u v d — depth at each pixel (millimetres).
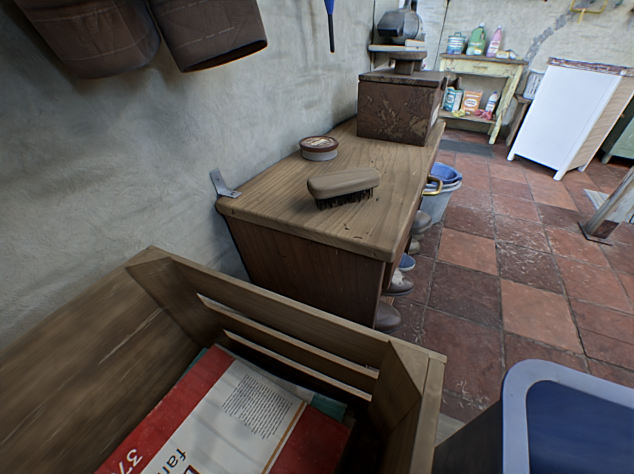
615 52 1955
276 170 425
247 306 232
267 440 217
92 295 194
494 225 1374
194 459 203
